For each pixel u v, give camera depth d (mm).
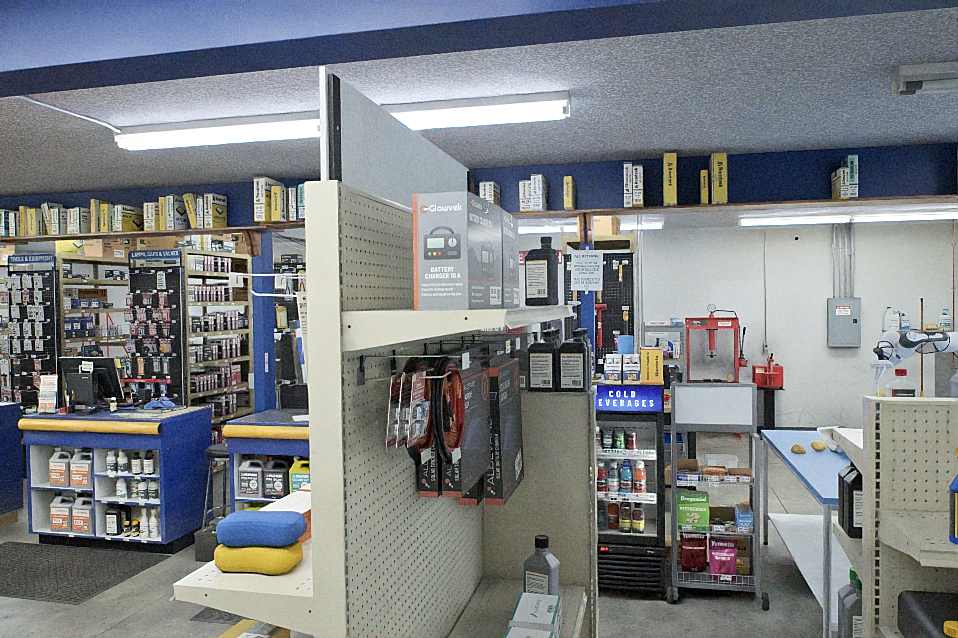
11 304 7741
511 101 3413
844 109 3748
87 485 5416
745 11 1636
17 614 4307
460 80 3182
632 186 5036
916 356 9336
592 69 3054
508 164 5155
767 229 9714
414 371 1705
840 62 2993
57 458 5494
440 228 1462
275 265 7029
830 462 4292
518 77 3150
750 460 4566
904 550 1681
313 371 1469
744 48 2815
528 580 2347
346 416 1482
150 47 1864
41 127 3878
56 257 7690
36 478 5557
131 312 7277
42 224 5954
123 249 8807
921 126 4139
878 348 4081
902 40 2739
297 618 1506
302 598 1502
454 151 4684
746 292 9793
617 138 4369
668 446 7459
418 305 1479
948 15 2495
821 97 3518
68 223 5844
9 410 6128
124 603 4461
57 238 5994
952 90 3059
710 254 9887
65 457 5545
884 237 9391
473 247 1485
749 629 3997
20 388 7738
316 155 4744
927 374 9311
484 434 2158
